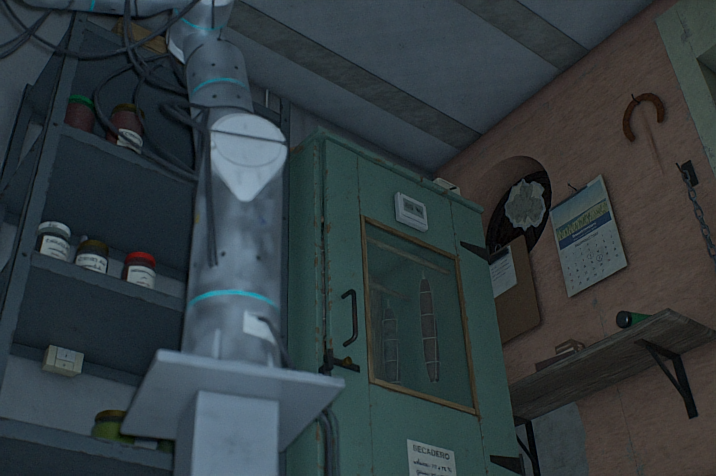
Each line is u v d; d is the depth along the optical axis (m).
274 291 1.066
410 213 2.120
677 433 1.970
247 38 2.589
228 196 1.112
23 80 2.153
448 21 2.560
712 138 2.176
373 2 2.490
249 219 1.094
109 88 2.052
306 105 2.842
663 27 2.453
